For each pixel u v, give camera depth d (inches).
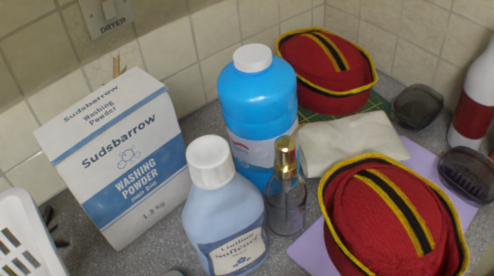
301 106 30.67
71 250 22.59
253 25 30.50
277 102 18.80
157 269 21.50
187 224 16.35
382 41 31.61
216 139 14.73
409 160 25.70
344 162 21.90
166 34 25.49
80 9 20.00
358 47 31.58
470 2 22.42
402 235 17.31
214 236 16.40
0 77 18.70
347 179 20.72
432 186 20.75
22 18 17.87
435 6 25.14
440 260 18.79
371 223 17.99
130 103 18.61
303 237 22.26
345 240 18.92
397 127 28.34
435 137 27.25
